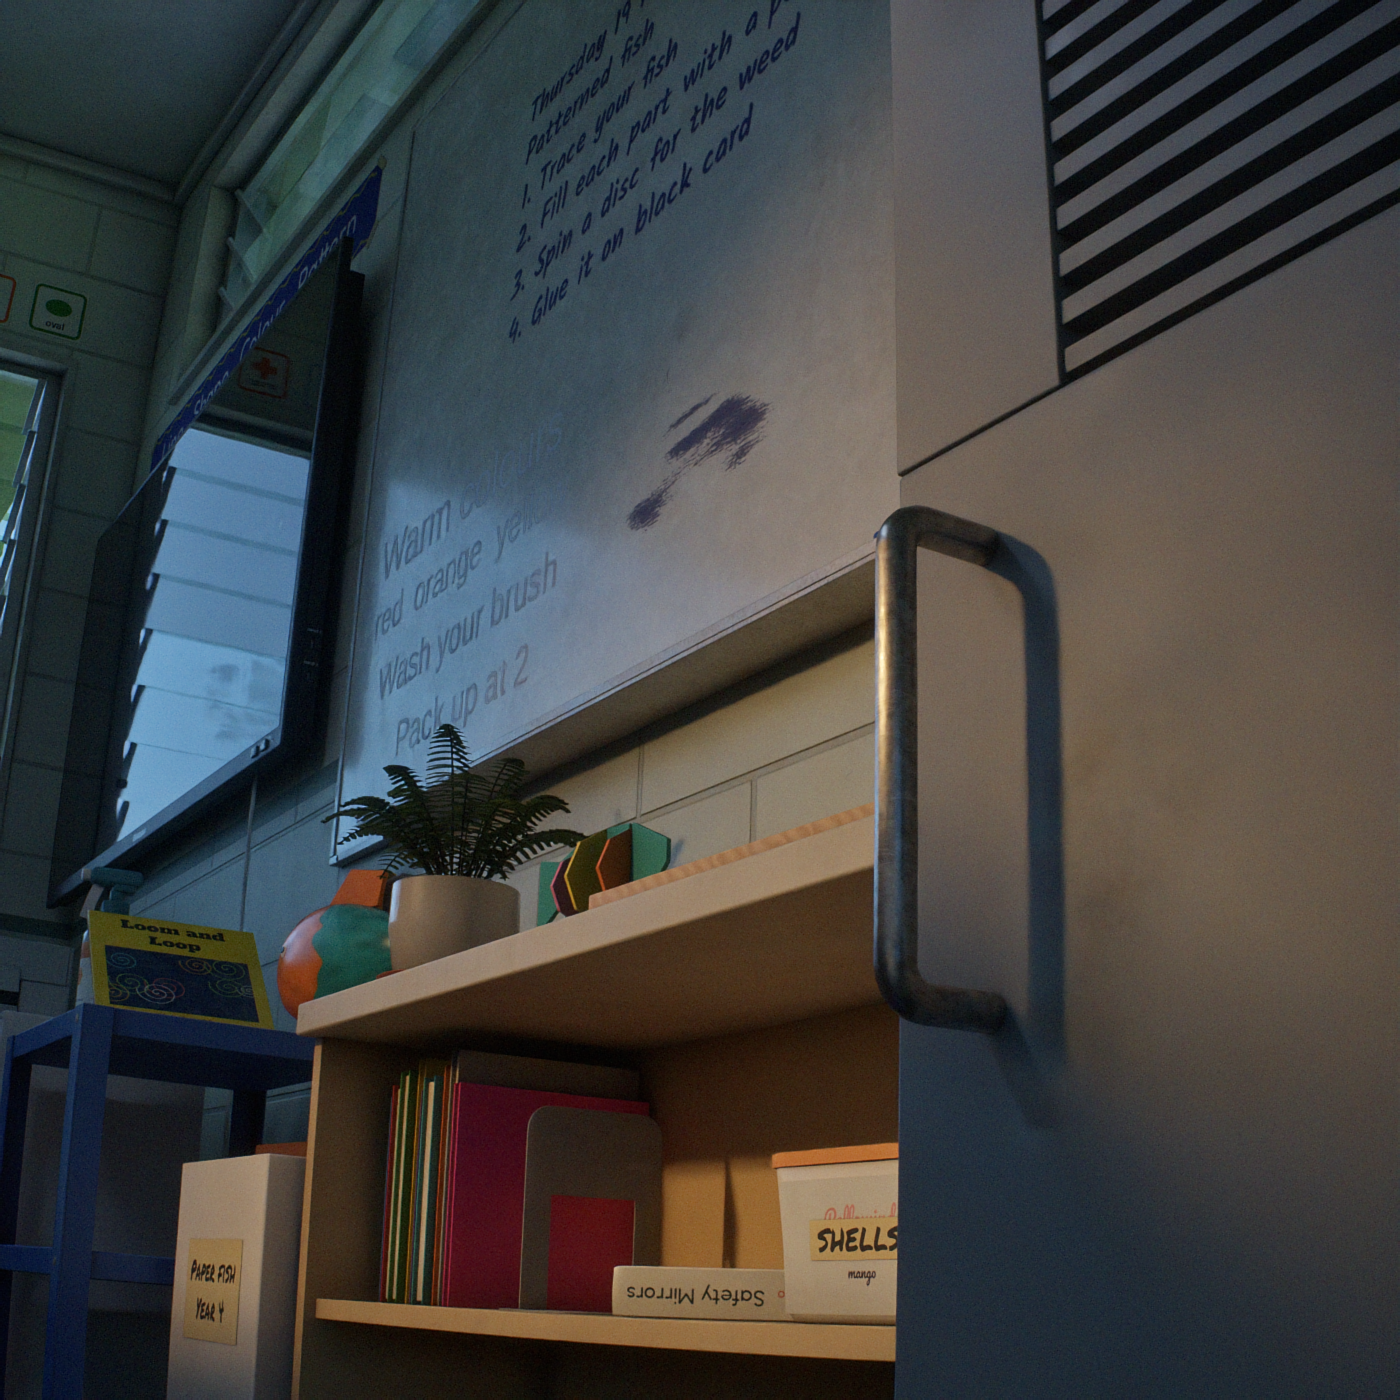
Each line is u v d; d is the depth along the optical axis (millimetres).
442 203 2613
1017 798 510
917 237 609
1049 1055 478
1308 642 430
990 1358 471
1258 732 439
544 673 1992
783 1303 1181
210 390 3643
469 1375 1650
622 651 1847
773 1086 1479
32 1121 2218
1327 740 419
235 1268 1652
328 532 2655
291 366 2882
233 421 3127
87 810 3511
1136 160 521
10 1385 2110
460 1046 1682
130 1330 2214
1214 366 476
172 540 3333
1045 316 542
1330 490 433
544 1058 1739
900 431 595
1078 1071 467
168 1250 2271
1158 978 450
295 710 2557
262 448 2925
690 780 1709
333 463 2688
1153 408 493
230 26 3743
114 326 4173
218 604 2959
